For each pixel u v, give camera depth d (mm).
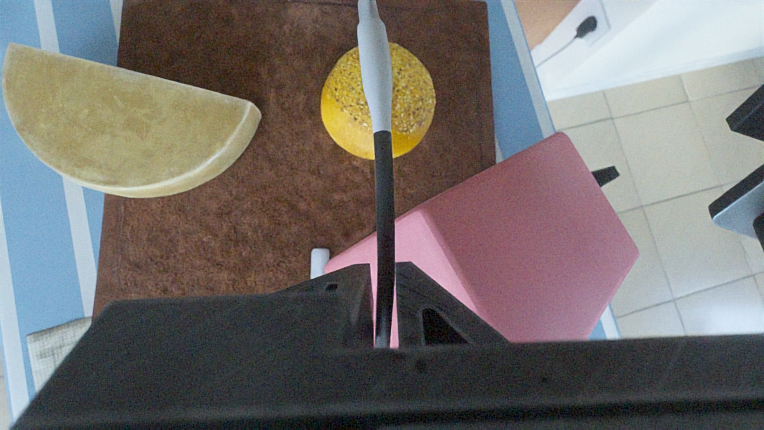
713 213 151
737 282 1261
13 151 239
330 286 78
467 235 134
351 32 273
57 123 214
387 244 84
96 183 212
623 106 1307
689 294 1238
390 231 84
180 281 235
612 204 1249
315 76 265
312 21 270
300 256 245
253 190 249
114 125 216
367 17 102
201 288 236
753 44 1284
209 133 221
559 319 144
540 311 140
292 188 252
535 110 285
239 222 245
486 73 280
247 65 260
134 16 256
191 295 234
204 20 261
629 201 1258
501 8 295
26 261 231
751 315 1249
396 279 89
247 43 262
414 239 132
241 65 260
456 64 279
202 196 244
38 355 224
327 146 258
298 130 258
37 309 228
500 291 132
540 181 173
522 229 152
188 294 234
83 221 238
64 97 216
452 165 267
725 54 1316
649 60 1175
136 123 217
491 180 153
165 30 257
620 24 915
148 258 235
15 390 220
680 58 1233
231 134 222
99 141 214
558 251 160
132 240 236
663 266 1239
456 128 271
